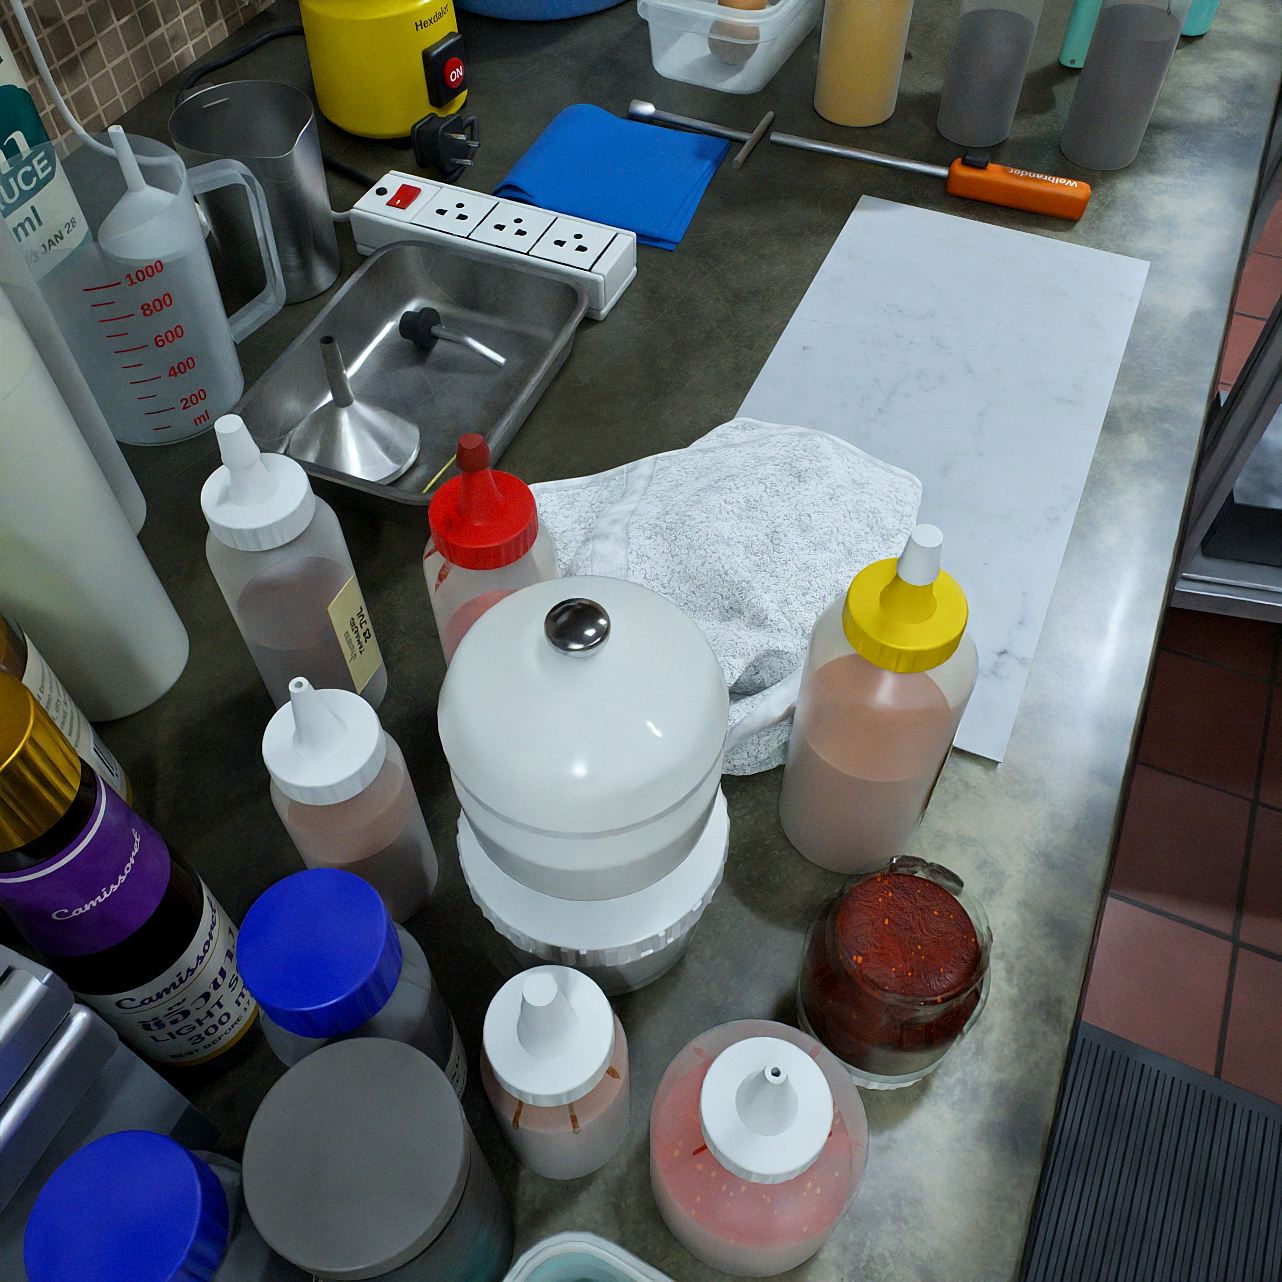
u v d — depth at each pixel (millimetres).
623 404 750
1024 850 557
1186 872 1392
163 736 600
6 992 307
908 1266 451
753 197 890
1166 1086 1239
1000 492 695
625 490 674
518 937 456
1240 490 1425
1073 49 986
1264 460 1456
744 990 517
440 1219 320
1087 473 704
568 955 453
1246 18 1056
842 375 759
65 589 527
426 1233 316
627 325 798
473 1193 351
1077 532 680
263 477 486
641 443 728
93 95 942
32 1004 308
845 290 813
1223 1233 1153
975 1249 454
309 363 732
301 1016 348
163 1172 319
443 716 397
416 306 808
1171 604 1499
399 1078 338
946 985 436
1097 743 593
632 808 377
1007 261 832
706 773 393
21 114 708
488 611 412
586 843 394
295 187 738
